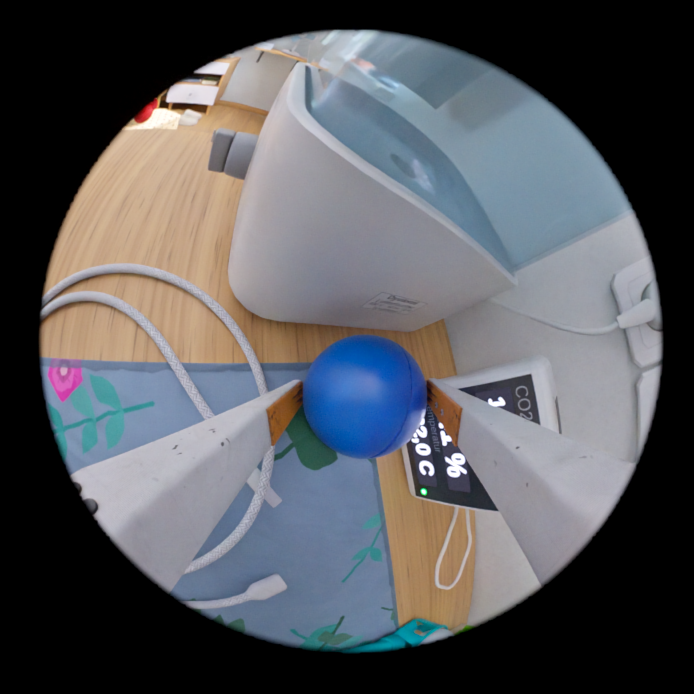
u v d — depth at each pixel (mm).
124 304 77
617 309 101
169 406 83
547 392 78
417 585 121
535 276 166
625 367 94
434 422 128
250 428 58
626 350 94
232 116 1171
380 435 81
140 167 91
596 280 116
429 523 150
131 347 79
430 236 67
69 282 56
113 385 68
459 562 156
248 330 120
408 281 97
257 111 1334
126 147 81
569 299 140
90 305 67
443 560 145
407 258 79
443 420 80
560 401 144
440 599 126
